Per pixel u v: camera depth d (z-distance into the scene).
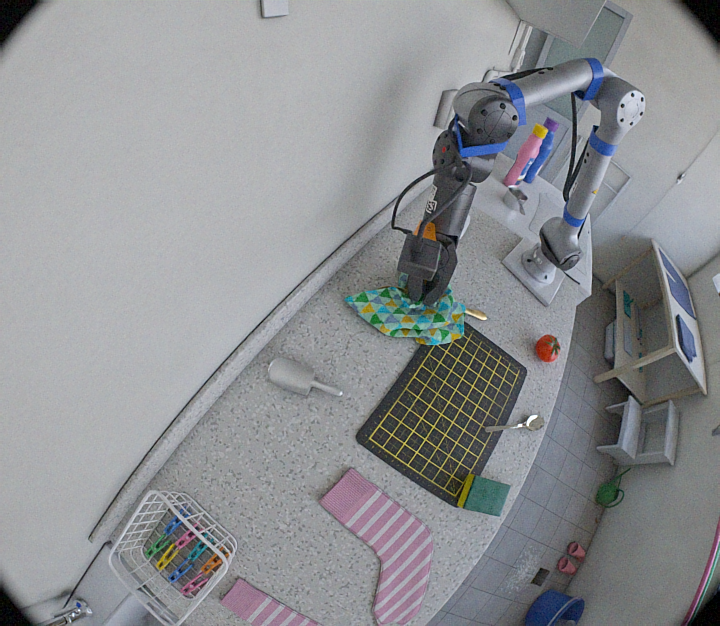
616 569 0.495
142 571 0.184
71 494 0.138
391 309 0.443
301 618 0.212
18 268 0.062
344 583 0.255
